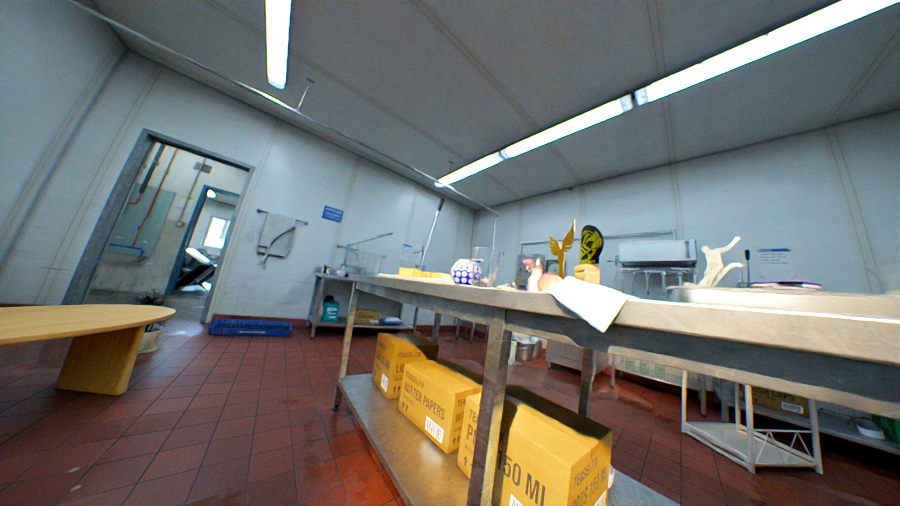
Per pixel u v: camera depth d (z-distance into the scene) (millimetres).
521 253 4087
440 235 4667
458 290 564
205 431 848
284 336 2367
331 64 1958
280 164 2805
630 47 1478
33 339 614
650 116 2020
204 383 1181
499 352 469
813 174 1709
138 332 986
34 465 561
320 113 2650
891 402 149
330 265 3211
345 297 3331
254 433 903
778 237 1809
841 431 1138
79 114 1647
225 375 1318
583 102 2032
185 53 1895
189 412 931
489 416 445
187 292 3637
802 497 851
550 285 632
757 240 1911
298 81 2176
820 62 1280
